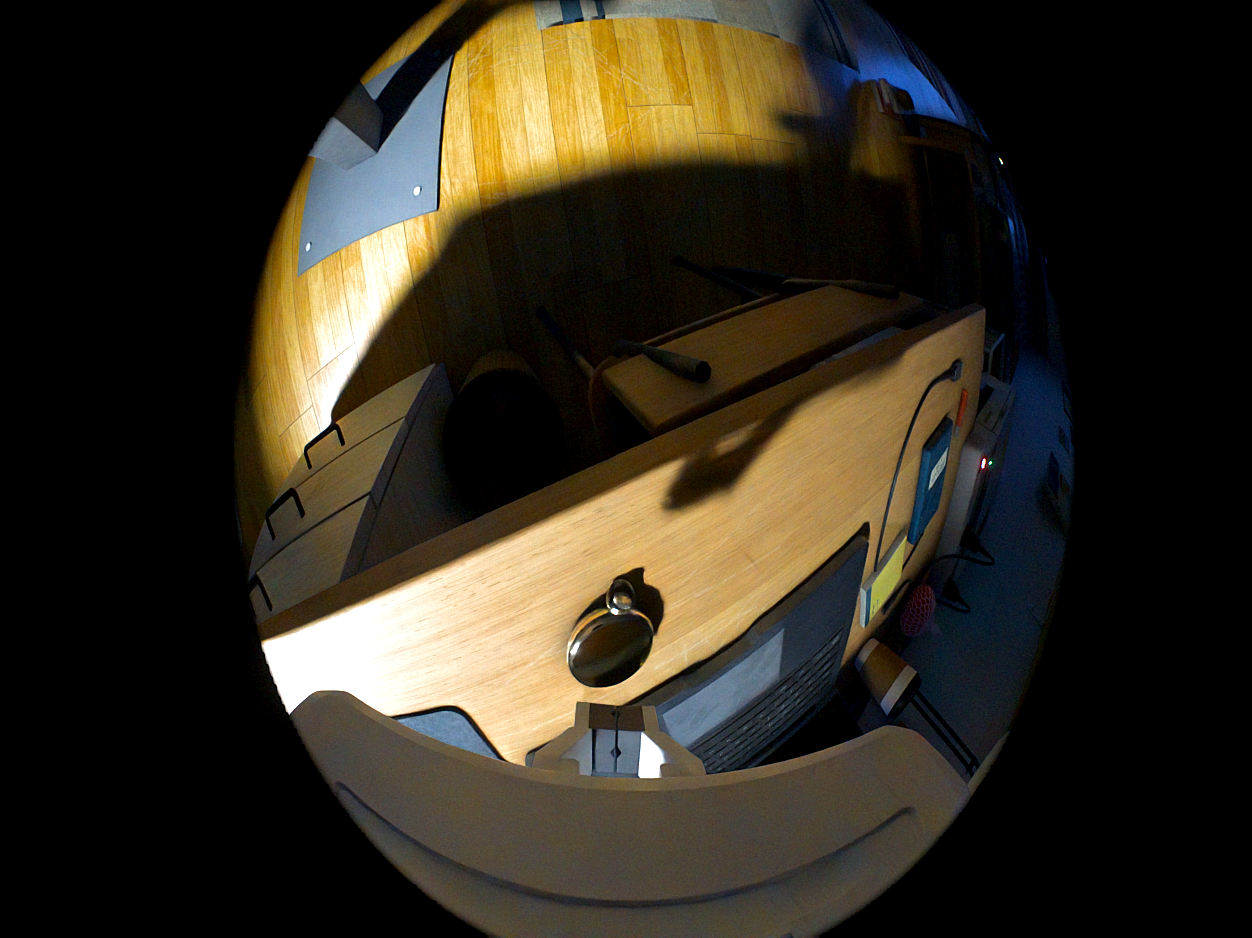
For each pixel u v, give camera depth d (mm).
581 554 168
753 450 193
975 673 470
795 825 57
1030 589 494
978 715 383
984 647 500
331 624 117
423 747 63
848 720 349
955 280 1156
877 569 330
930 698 501
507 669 173
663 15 606
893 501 303
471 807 53
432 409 564
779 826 58
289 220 340
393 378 689
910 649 614
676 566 197
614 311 878
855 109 932
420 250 627
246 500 438
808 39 749
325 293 524
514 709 185
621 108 697
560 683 192
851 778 67
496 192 662
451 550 148
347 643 124
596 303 853
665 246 873
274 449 523
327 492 291
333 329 567
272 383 475
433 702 159
